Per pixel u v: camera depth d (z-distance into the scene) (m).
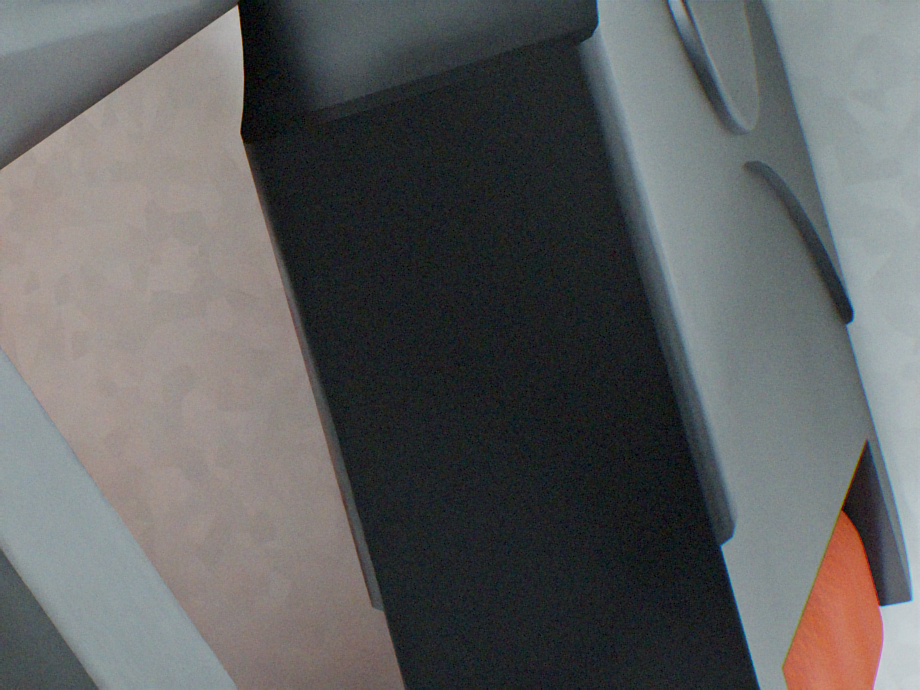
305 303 0.087
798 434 0.106
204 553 0.160
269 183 0.087
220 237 0.157
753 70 0.115
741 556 0.084
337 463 0.087
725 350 0.093
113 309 0.162
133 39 0.070
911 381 0.137
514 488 0.083
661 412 0.081
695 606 0.081
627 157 0.081
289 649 0.158
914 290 0.136
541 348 0.083
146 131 0.159
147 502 0.162
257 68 0.090
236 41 0.156
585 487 0.082
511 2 0.085
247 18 0.092
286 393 0.156
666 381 0.081
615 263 0.081
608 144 0.081
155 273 0.160
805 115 0.138
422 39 0.086
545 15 0.083
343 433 0.086
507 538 0.084
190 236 0.159
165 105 0.159
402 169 0.084
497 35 0.084
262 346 0.157
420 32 0.087
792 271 0.120
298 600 0.157
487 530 0.084
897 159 0.136
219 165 0.157
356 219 0.085
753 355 0.099
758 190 0.116
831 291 0.135
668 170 0.087
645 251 0.081
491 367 0.084
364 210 0.085
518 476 0.083
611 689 0.082
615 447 0.082
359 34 0.088
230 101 0.156
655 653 0.082
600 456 0.082
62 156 0.163
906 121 0.136
